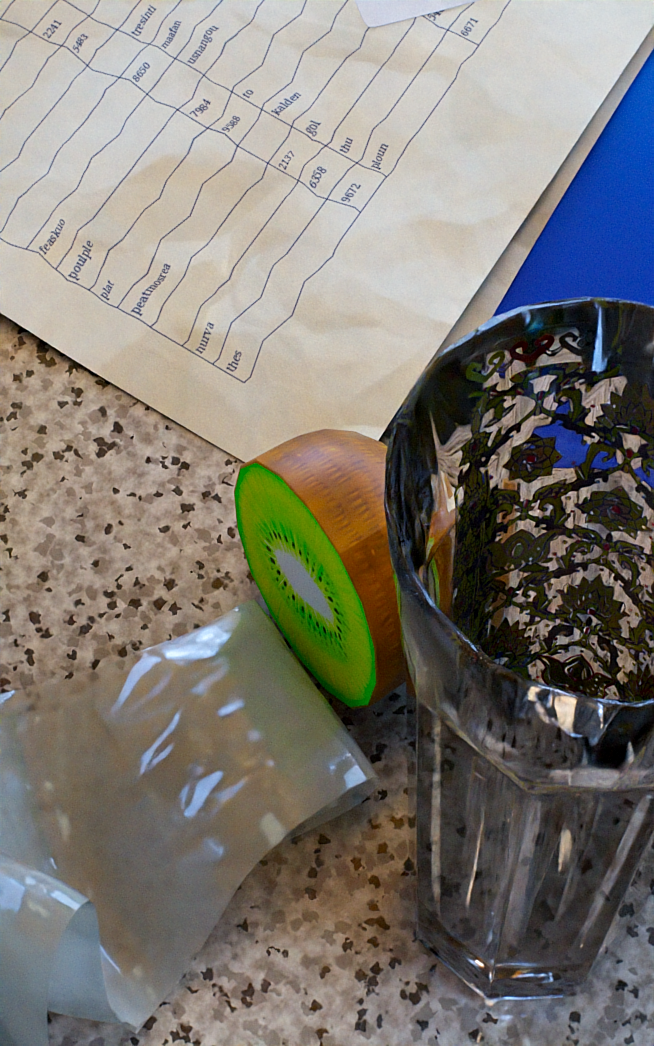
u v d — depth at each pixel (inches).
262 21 28.55
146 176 27.48
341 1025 23.31
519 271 27.25
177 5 28.61
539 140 27.92
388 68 28.39
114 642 25.03
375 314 26.81
